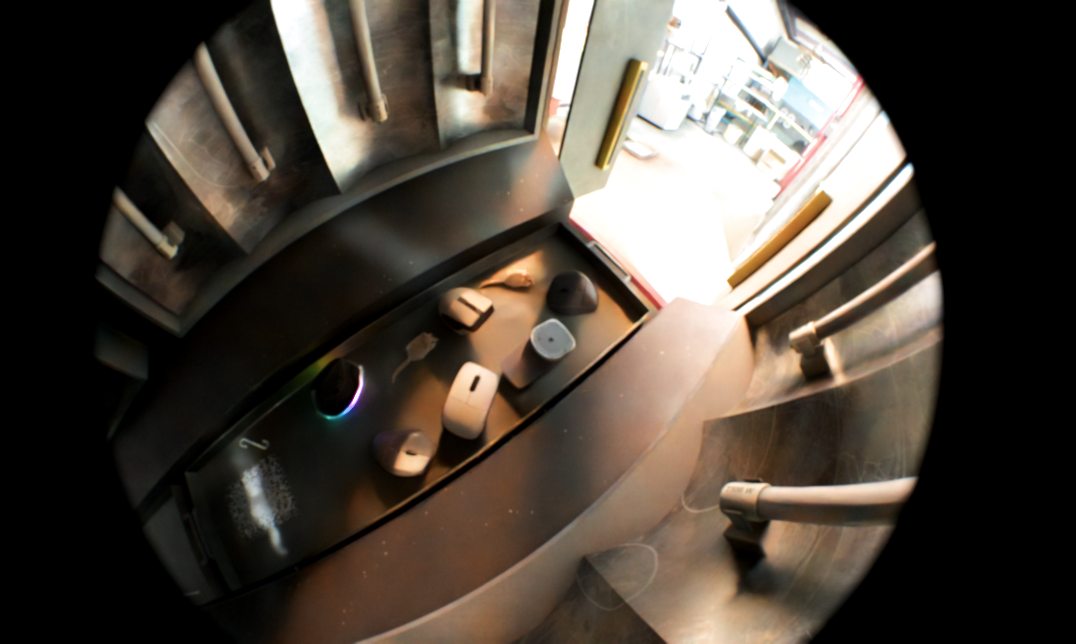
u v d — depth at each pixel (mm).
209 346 262
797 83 1682
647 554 142
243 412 327
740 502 95
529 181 503
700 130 2782
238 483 289
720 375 251
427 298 489
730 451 170
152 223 108
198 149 112
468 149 385
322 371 362
